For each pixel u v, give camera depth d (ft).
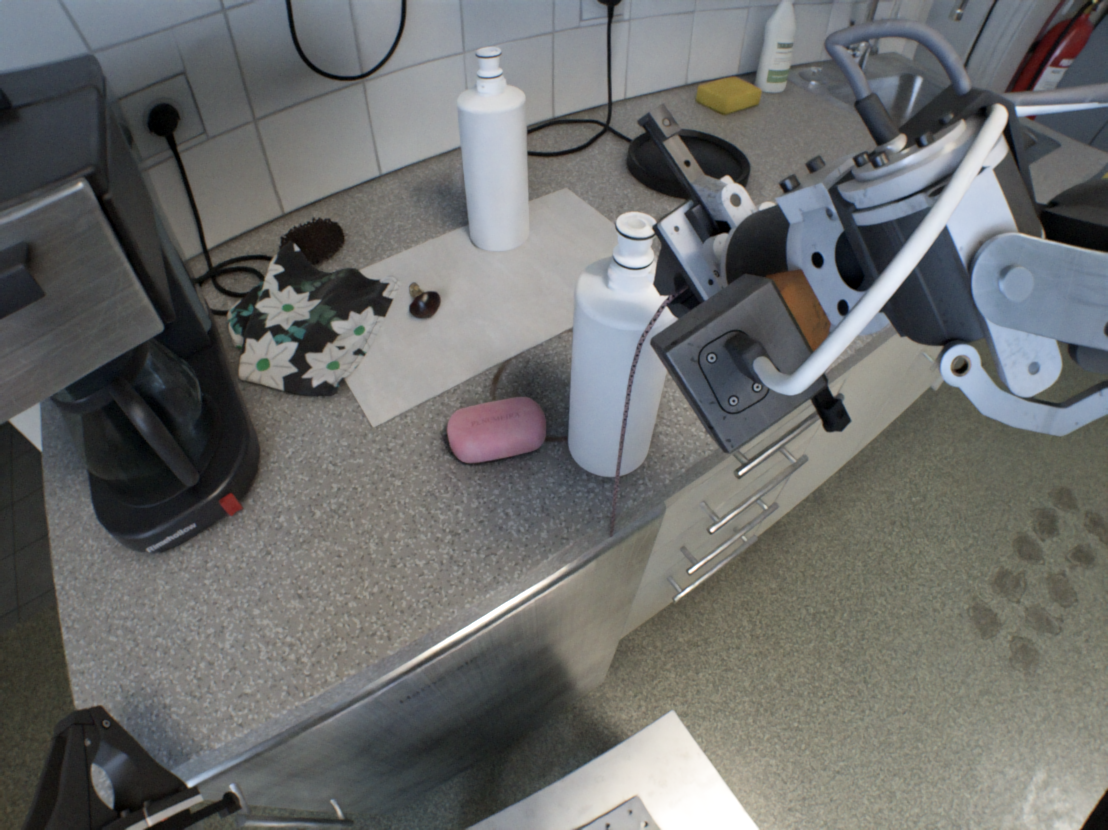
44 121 0.997
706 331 0.589
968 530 4.786
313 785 1.940
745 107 3.217
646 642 4.329
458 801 3.618
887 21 0.432
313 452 1.787
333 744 1.702
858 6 3.673
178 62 1.783
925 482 5.114
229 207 2.353
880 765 3.636
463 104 1.883
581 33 2.747
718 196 0.788
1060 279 0.378
